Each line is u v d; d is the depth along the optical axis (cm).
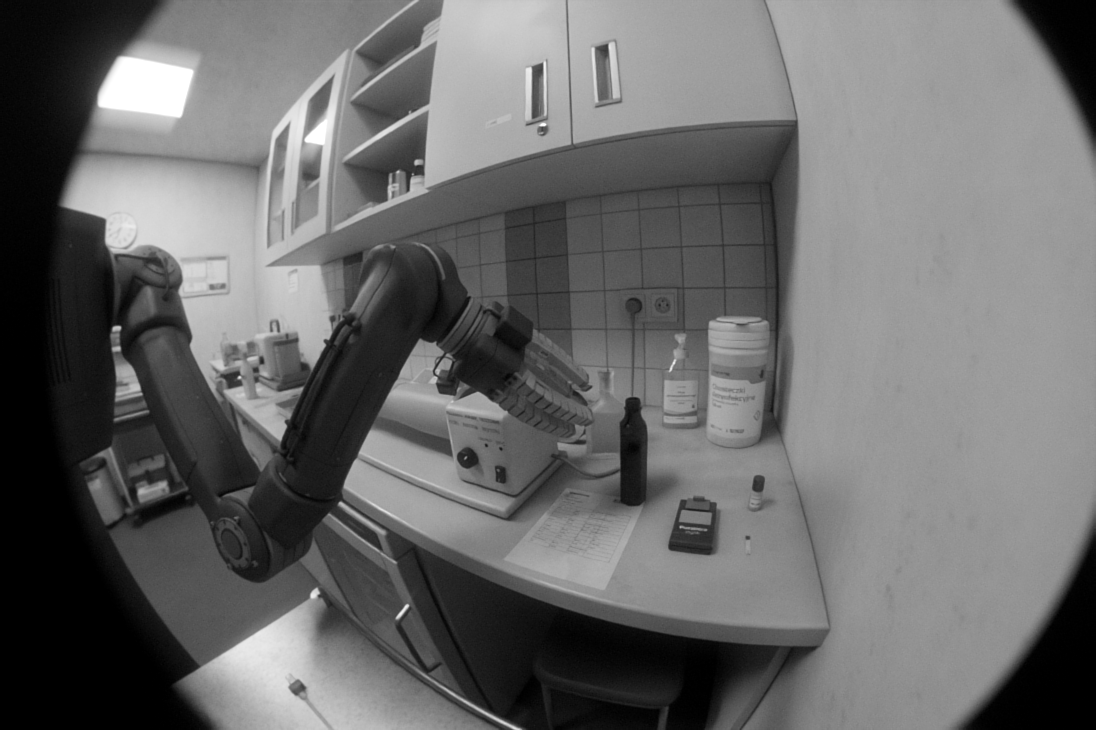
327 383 24.5
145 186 100.6
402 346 28.4
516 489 43.9
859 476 22.3
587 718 59.1
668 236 78.1
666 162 59.2
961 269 10.6
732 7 36.0
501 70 53.4
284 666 15.6
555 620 63.7
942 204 11.4
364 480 48.5
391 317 26.8
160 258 24.3
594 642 56.5
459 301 30.5
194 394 23.3
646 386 85.6
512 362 32.1
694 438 64.7
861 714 8.9
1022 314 6.5
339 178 83.9
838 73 20.3
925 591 9.4
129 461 93.2
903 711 6.1
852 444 25.1
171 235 128.9
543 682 47.3
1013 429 6.7
